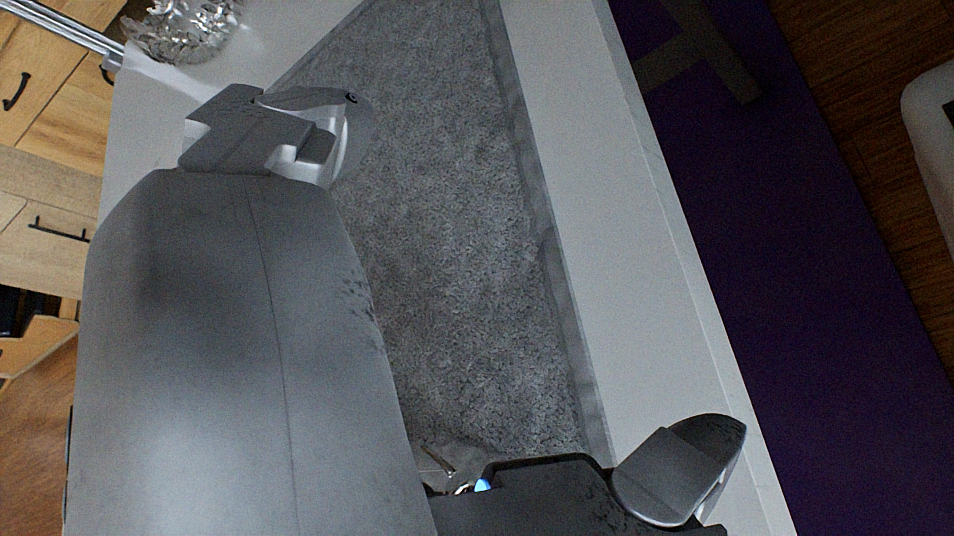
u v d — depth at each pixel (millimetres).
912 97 423
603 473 117
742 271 1017
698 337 251
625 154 294
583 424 268
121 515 62
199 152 111
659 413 253
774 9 1105
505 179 332
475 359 314
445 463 260
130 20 592
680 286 261
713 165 1094
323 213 101
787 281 970
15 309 2745
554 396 280
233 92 147
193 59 628
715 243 1057
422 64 402
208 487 64
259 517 64
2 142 1762
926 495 797
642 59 987
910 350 847
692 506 111
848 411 875
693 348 251
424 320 343
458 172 356
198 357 70
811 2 1066
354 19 468
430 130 380
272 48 551
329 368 77
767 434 933
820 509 867
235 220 90
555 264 298
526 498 102
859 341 888
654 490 112
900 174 916
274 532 64
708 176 1095
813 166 988
